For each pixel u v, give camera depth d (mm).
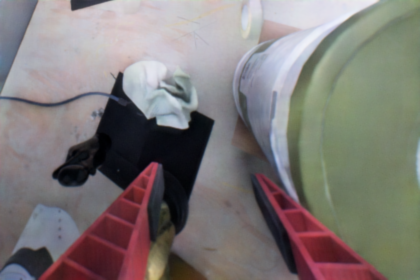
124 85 544
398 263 125
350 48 151
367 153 140
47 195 561
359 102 147
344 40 153
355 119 145
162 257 273
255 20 408
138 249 59
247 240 401
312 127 148
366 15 153
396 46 147
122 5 614
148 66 531
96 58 606
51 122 609
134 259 56
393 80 143
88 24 644
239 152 438
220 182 437
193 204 444
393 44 148
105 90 574
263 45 394
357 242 132
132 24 592
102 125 552
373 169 137
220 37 503
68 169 393
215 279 404
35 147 608
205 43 512
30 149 612
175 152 478
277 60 257
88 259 60
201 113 478
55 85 634
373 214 132
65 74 630
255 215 406
